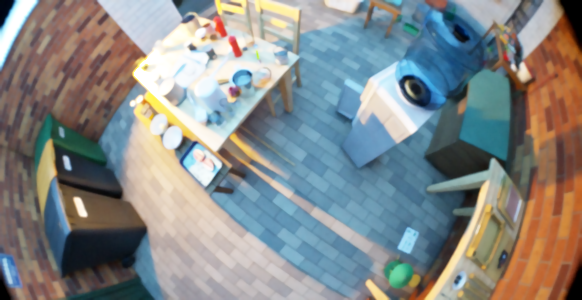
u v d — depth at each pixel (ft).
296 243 4.940
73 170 3.491
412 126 2.330
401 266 3.940
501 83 3.007
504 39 2.992
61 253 1.795
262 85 3.475
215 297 4.632
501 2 3.258
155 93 3.713
